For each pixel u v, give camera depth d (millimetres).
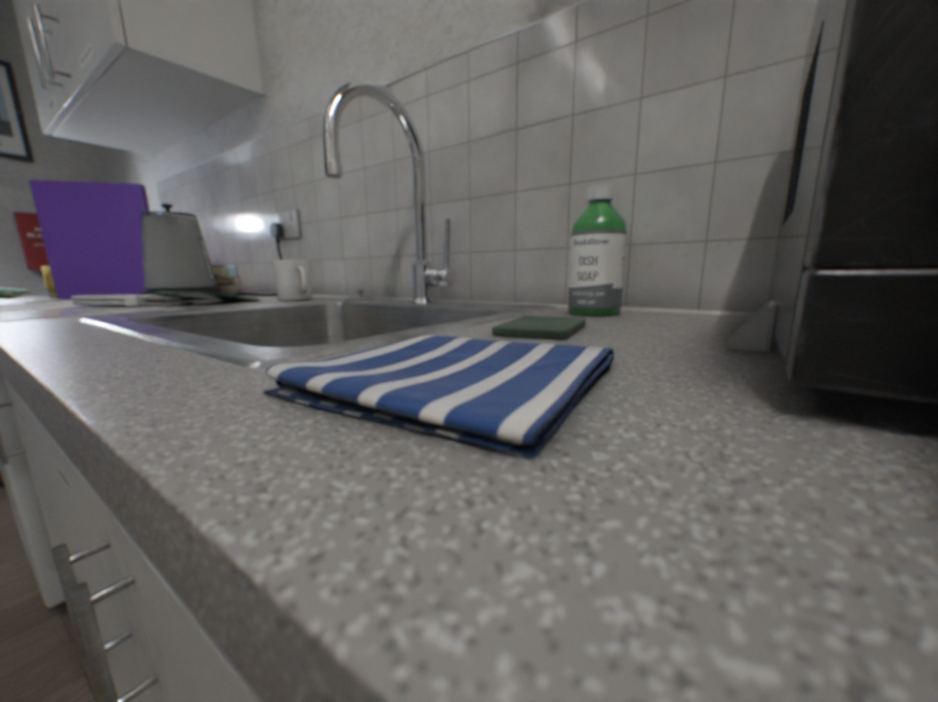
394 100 642
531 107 638
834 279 147
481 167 713
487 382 194
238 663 100
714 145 506
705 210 525
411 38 760
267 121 1091
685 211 539
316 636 69
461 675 61
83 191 1047
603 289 519
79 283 1087
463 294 790
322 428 160
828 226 145
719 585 78
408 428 159
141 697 536
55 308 755
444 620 71
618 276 522
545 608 73
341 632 69
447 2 701
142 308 734
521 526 97
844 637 67
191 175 1414
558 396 165
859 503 104
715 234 523
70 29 974
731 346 304
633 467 125
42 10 1082
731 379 222
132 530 150
